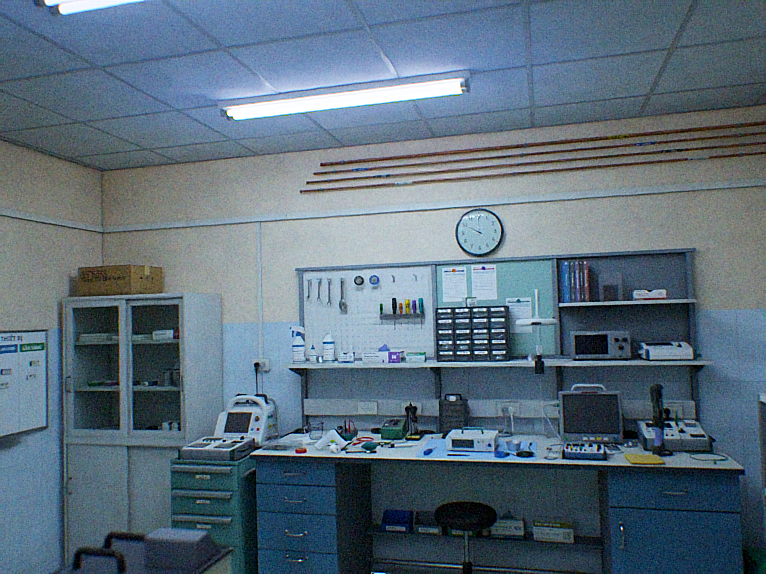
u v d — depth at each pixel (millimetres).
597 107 3451
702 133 3559
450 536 3672
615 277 3537
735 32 2549
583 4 2277
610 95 3262
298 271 4098
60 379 4098
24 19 2266
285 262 4178
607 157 3647
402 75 2904
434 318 3862
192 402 3877
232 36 2452
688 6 2316
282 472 3377
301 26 2384
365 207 4025
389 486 3950
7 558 3647
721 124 3536
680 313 3542
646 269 3595
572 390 3445
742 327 3475
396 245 3990
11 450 3703
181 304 3888
